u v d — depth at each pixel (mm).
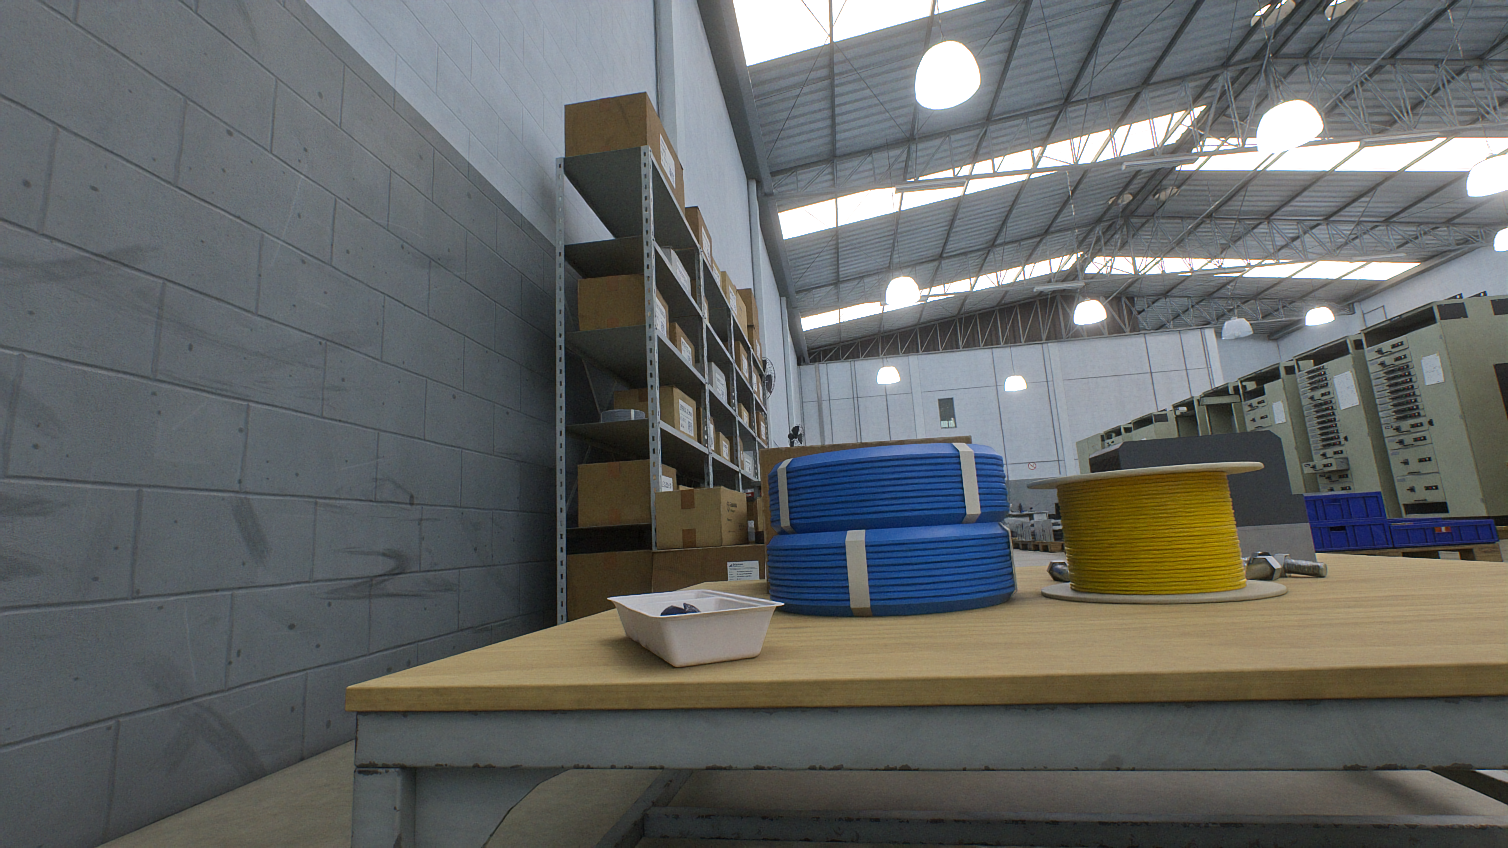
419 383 1984
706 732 426
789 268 15068
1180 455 1011
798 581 749
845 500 730
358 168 1792
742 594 1072
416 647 1871
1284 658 389
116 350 1143
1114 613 613
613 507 2513
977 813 836
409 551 1876
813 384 23353
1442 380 6511
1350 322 21440
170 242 1254
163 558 1194
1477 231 16593
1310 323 17635
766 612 495
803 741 414
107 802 1071
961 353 22806
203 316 1310
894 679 405
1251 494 983
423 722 465
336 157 1712
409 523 1886
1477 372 6381
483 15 2562
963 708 399
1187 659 403
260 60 1495
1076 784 1079
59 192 1074
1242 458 993
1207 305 22875
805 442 23012
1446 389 6480
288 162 1554
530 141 2900
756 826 864
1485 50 10921
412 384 1951
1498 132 12832
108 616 1096
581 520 2522
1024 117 11547
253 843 1033
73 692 1037
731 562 2050
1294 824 753
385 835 456
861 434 22815
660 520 2228
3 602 959
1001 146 12714
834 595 711
